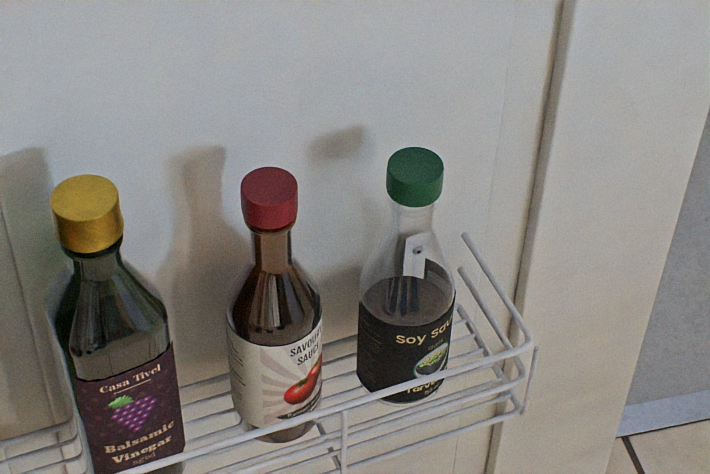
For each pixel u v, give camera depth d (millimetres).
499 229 792
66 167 621
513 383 726
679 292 1482
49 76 581
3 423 741
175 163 646
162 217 669
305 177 689
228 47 608
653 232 838
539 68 707
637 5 686
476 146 724
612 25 689
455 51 667
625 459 1327
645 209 817
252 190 615
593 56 700
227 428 738
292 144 668
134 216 660
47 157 612
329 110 661
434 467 951
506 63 687
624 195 798
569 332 883
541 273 822
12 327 690
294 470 882
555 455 996
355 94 661
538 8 675
